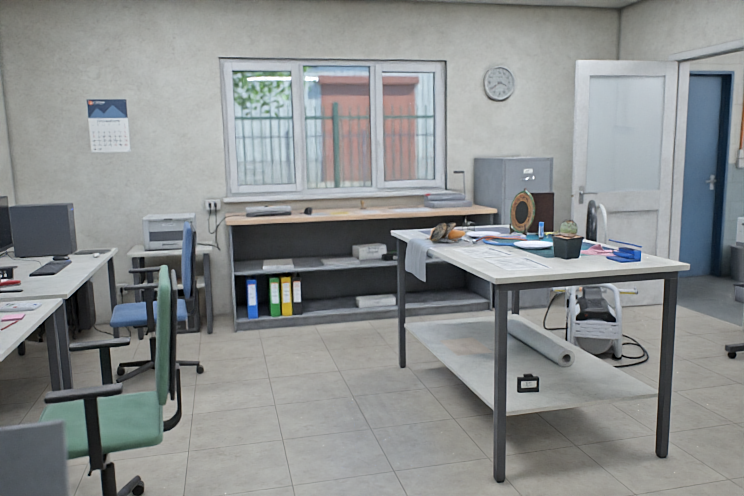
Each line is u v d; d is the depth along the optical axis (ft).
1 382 13.192
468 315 17.733
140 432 7.209
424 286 19.576
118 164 17.017
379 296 17.964
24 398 12.291
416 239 11.757
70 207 14.316
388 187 18.951
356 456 9.687
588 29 19.599
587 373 10.254
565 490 8.610
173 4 16.747
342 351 14.775
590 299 14.640
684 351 14.279
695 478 8.850
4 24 15.908
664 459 9.402
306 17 17.586
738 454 9.507
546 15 19.212
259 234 18.155
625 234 17.962
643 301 18.357
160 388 7.128
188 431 10.680
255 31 17.328
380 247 18.151
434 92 18.960
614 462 9.343
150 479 9.126
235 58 17.464
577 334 13.751
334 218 16.555
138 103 16.908
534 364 10.729
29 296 10.150
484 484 8.805
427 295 18.973
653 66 17.308
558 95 19.693
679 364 13.443
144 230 15.813
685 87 17.772
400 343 13.460
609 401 9.206
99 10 16.360
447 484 8.825
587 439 10.093
